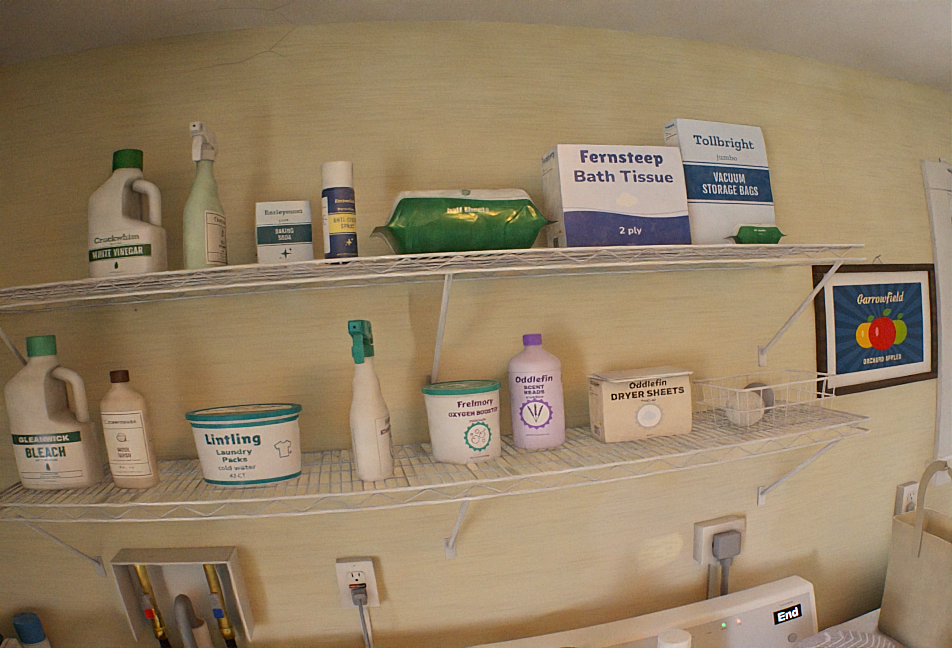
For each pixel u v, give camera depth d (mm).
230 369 1125
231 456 903
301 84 1130
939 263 1463
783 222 1359
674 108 1293
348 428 1175
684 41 1296
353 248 944
